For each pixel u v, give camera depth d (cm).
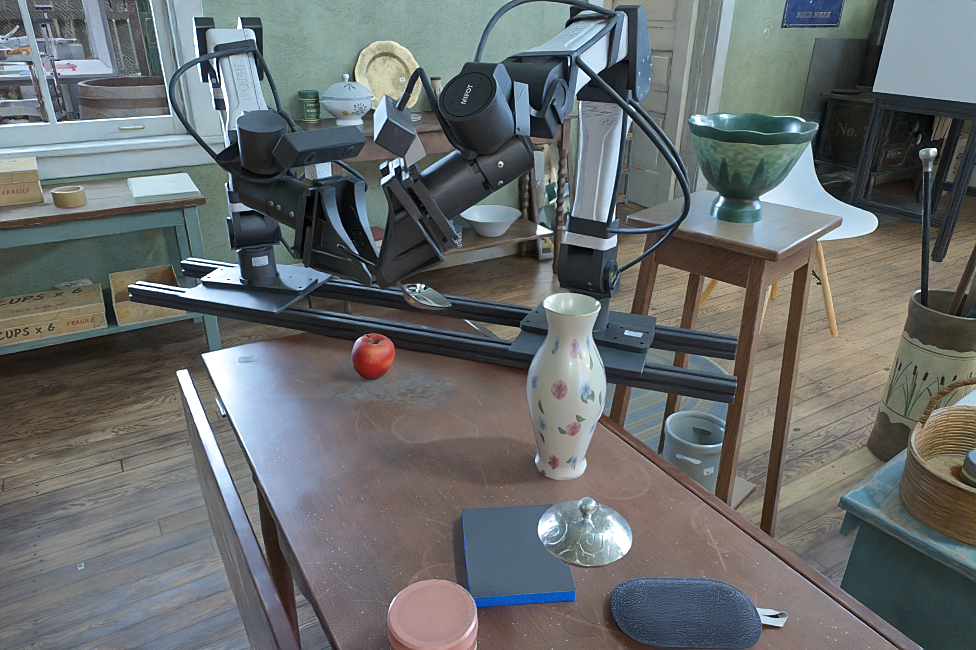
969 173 346.0
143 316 240.1
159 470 197.5
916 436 121.8
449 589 57.8
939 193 440.7
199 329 281.8
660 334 107.8
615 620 60.0
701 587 62.4
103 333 235.0
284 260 306.5
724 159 120.0
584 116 91.2
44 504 183.7
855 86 458.1
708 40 390.1
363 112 272.3
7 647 143.3
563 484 78.3
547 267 352.2
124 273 261.3
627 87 87.6
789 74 429.2
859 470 201.1
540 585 62.9
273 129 78.3
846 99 430.0
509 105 65.0
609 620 61.1
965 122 519.5
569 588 62.7
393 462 81.7
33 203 224.0
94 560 165.7
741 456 206.7
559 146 316.1
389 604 62.5
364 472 79.9
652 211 133.6
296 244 81.0
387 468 80.6
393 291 121.7
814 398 237.6
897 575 125.8
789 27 412.4
